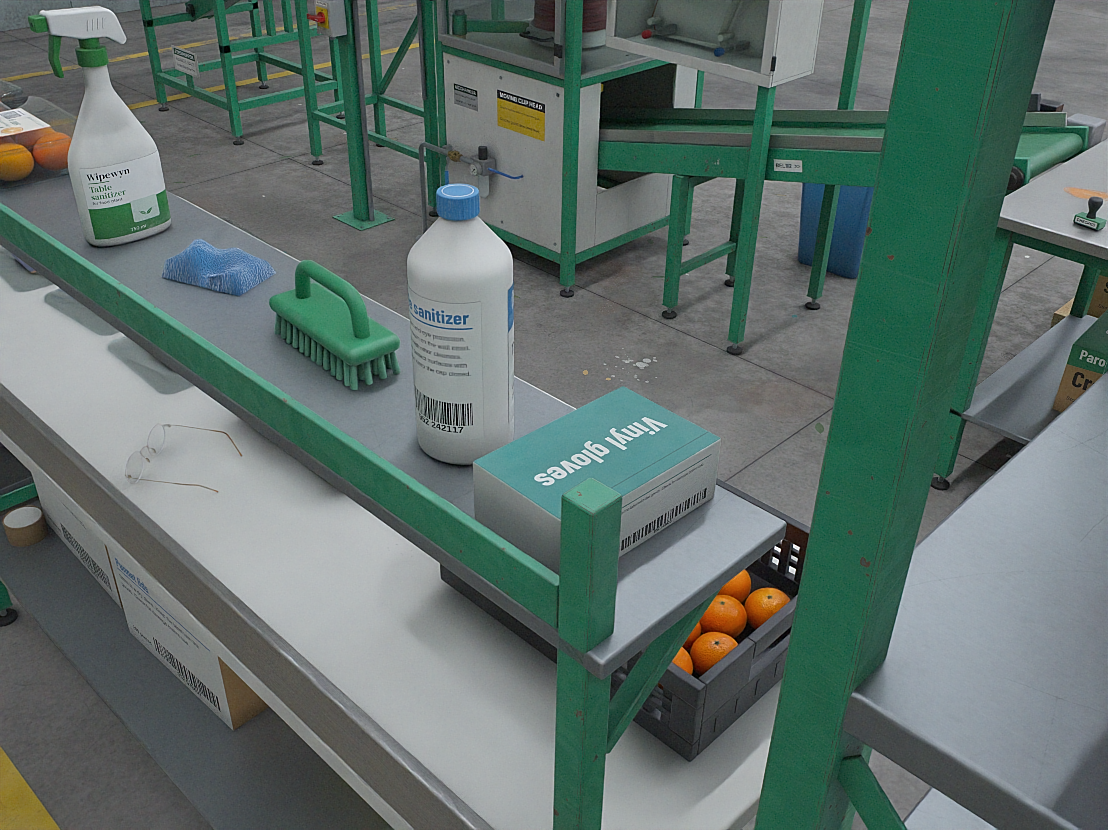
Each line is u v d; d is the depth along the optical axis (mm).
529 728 1167
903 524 509
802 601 553
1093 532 671
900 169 423
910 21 398
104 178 1251
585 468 826
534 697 1205
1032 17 386
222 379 1008
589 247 3937
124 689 1992
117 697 1976
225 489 1519
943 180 412
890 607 547
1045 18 394
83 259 1169
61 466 1465
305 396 1019
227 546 1415
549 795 1095
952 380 478
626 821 1071
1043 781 511
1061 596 621
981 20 379
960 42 388
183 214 1386
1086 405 798
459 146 4065
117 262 1261
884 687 560
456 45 3827
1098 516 685
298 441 943
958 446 2934
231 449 1602
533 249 3983
